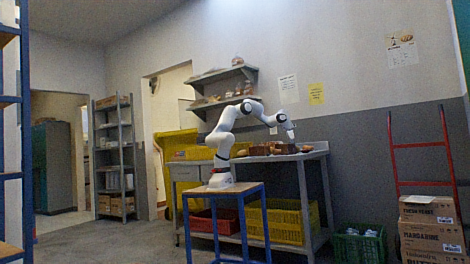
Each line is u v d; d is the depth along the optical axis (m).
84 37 4.545
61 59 4.416
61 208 5.400
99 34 4.486
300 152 2.466
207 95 3.494
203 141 3.210
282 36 2.892
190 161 2.742
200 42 3.588
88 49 4.794
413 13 2.210
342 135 2.511
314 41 2.687
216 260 2.132
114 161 4.720
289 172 2.810
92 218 4.565
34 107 6.934
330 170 2.568
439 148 2.092
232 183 1.948
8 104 1.572
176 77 5.843
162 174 5.222
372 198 2.354
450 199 1.799
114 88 4.774
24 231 1.419
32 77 4.058
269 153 2.472
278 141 2.736
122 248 2.997
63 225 4.348
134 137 4.360
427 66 2.148
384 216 2.298
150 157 4.285
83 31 4.330
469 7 1.690
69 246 3.241
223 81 3.346
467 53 1.690
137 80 4.383
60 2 3.487
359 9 2.451
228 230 2.678
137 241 3.192
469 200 1.984
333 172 2.551
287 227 2.204
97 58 4.905
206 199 3.353
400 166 2.239
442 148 2.081
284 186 2.839
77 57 4.624
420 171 2.159
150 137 4.334
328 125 2.588
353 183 2.447
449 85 2.065
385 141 2.306
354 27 2.472
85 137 8.273
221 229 2.732
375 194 2.342
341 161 2.511
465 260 1.672
